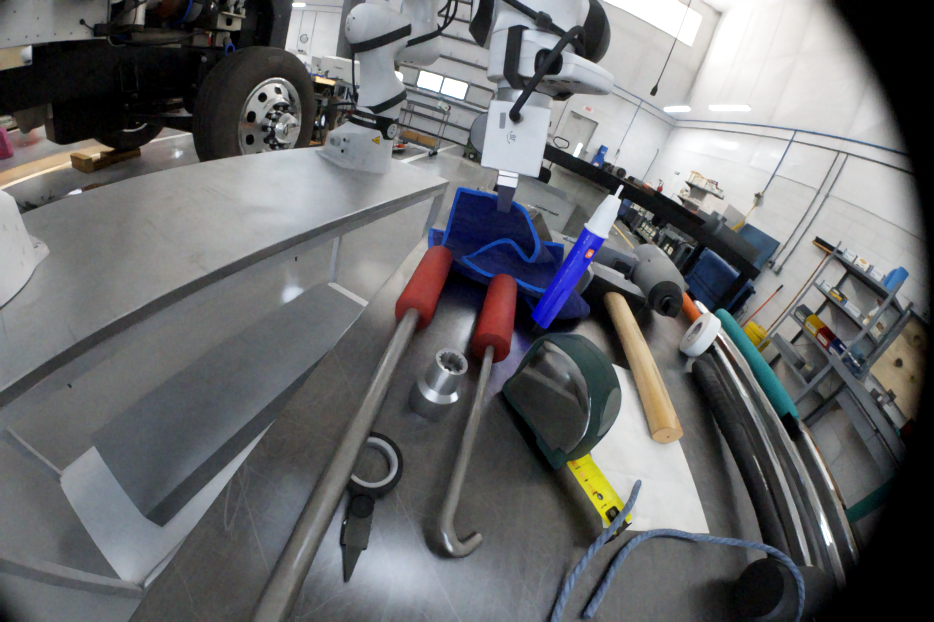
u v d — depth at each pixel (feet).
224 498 0.386
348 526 0.396
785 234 8.197
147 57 3.939
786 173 8.259
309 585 0.330
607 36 0.851
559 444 0.557
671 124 20.198
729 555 0.433
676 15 14.872
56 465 1.787
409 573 0.378
